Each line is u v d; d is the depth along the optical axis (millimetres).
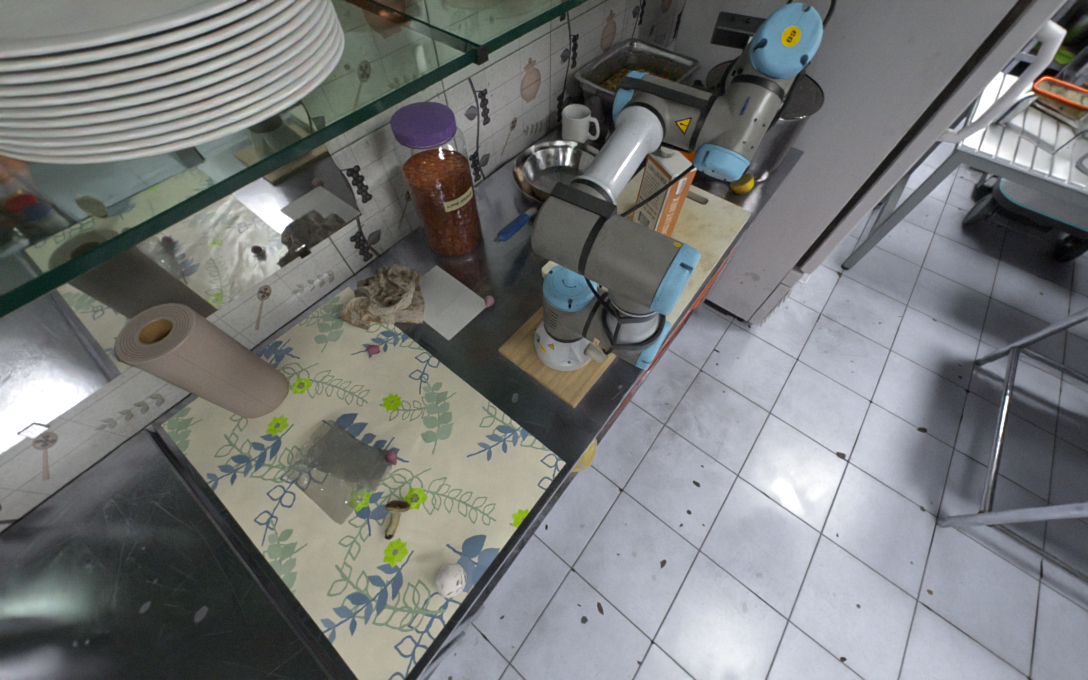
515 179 1019
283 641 554
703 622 1275
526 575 1337
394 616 569
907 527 1429
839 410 1661
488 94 951
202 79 222
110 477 665
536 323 824
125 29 194
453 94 871
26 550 608
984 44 848
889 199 2031
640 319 469
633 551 1378
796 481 1508
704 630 1265
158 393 715
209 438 701
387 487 661
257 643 553
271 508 642
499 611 1284
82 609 570
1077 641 1262
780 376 1740
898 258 2116
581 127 1101
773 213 1397
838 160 1162
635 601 1302
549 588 1318
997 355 1692
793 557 1375
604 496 1471
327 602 578
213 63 220
